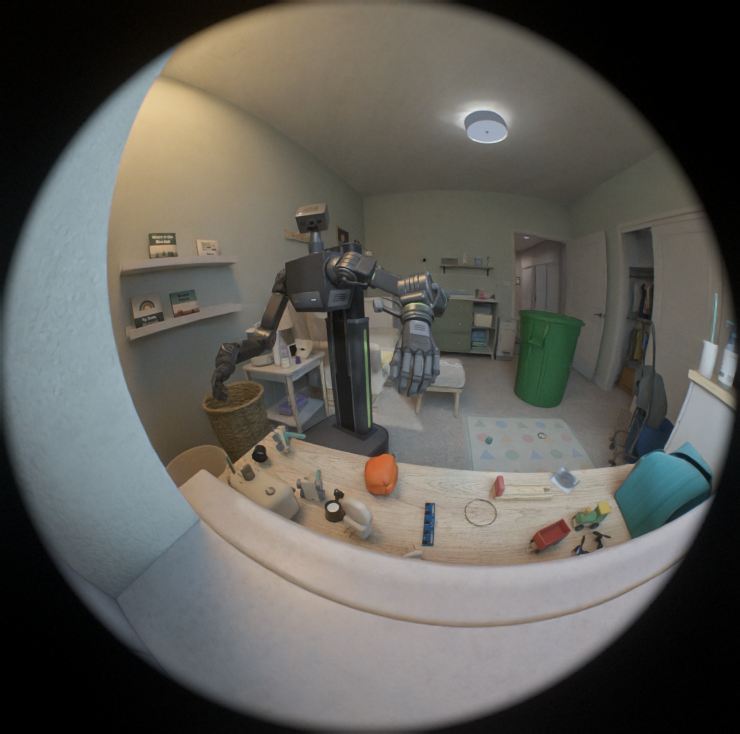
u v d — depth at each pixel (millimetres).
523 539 246
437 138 1406
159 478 67
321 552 82
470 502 359
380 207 3171
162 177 543
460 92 682
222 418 957
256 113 843
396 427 1667
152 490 61
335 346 1093
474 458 1236
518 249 6179
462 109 885
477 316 2897
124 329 613
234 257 1133
